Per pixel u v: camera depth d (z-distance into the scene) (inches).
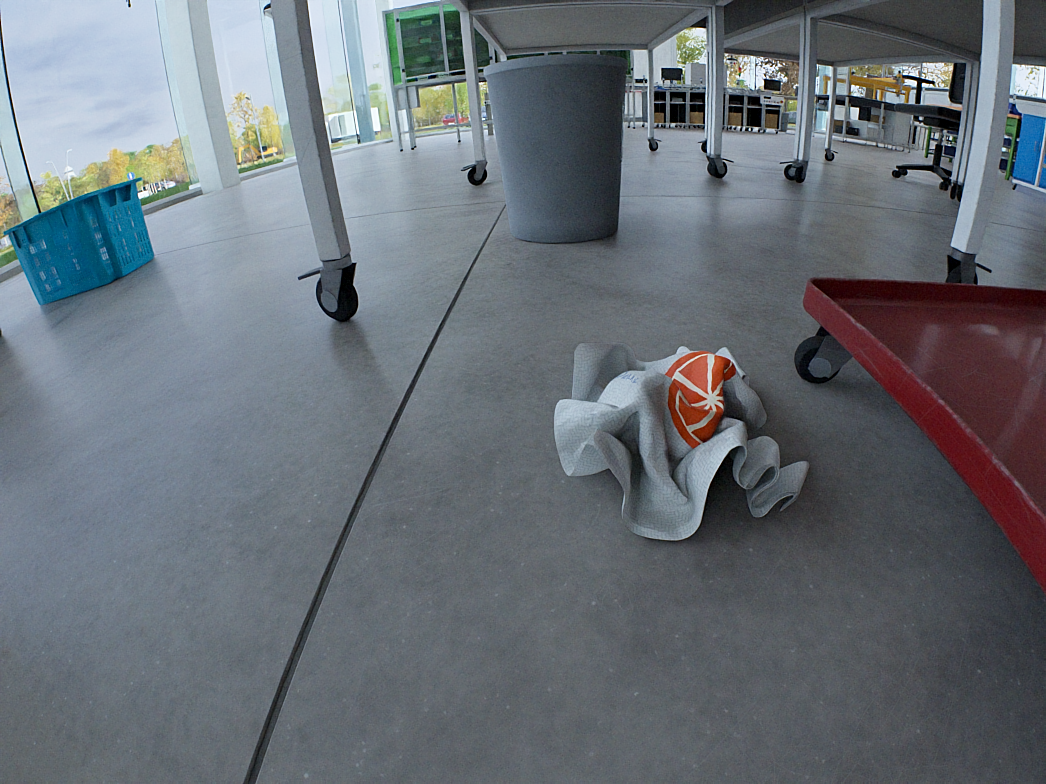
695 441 11.92
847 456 12.57
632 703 7.47
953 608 7.44
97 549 10.65
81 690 6.59
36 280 42.42
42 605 8.40
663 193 52.49
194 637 8.59
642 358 18.83
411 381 18.60
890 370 10.24
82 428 16.88
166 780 5.42
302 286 31.41
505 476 13.49
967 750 4.66
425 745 6.93
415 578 10.48
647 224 38.72
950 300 14.82
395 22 179.66
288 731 6.94
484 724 7.32
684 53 918.51
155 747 5.99
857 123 265.11
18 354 28.24
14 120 93.78
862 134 262.23
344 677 8.14
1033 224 49.50
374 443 15.21
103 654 7.63
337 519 12.23
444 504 12.64
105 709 6.39
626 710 7.36
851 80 241.08
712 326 20.93
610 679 7.98
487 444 14.83
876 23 46.65
